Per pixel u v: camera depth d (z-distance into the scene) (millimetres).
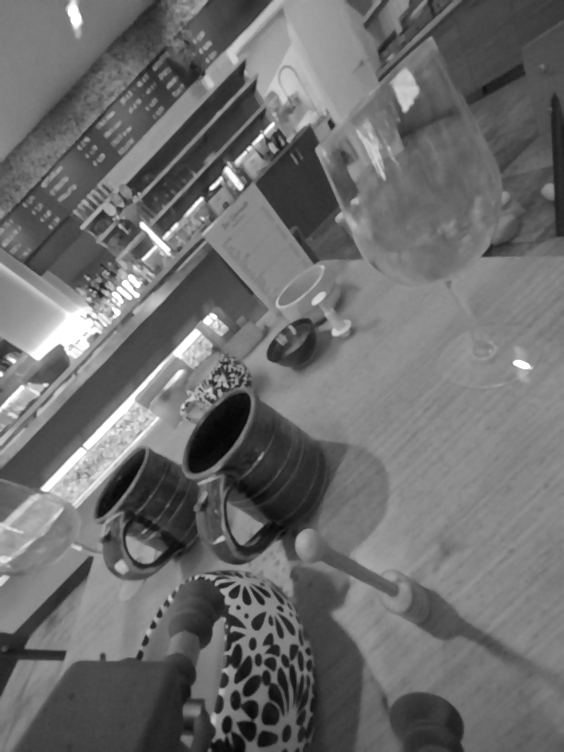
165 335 1728
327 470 268
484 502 174
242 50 3271
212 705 187
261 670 136
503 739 119
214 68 3201
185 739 169
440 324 291
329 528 230
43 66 2448
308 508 244
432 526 184
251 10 3132
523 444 180
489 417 203
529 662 127
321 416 322
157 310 1620
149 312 1570
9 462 1638
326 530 231
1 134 2637
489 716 125
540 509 156
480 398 216
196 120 3305
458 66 2816
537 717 117
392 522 201
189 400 427
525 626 134
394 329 334
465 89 2914
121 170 3242
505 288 266
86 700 68
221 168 3540
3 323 3007
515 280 264
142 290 1545
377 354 326
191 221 3579
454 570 163
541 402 188
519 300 248
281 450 230
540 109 529
